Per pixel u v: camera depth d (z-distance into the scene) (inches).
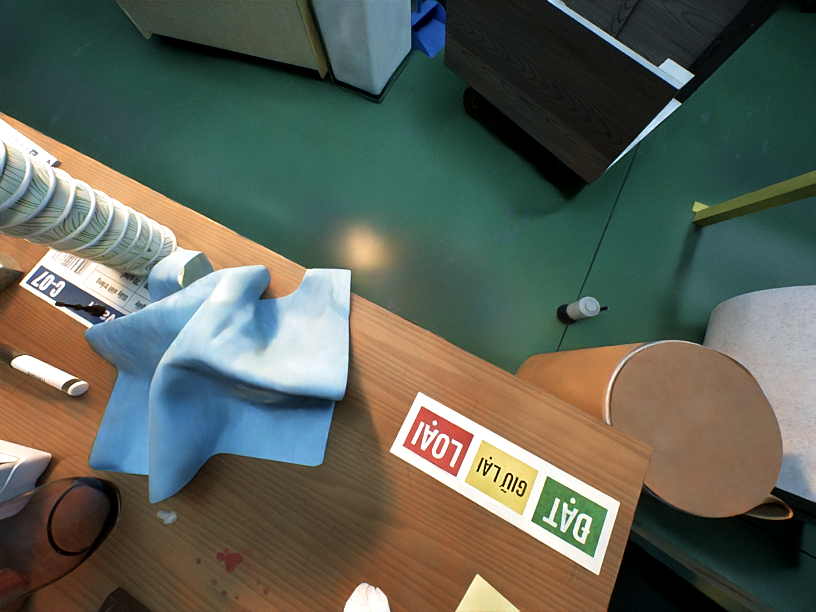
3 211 9.31
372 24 50.29
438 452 12.28
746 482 21.83
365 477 12.20
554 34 35.83
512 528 11.61
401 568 11.35
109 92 65.51
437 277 52.44
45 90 66.07
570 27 33.97
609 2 49.59
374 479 12.17
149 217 15.66
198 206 57.41
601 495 11.76
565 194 56.16
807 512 32.83
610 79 34.40
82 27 71.00
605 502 11.69
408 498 11.96
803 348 30.86
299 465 12.37
